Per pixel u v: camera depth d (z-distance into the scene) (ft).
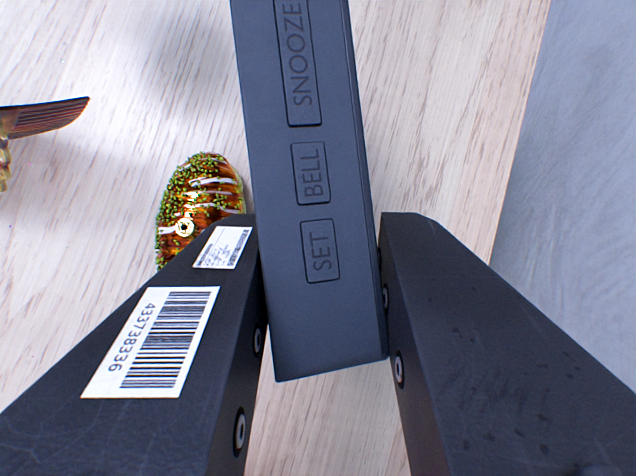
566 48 1.536
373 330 0.288
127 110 0.708
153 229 0.688
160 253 0.587
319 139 0.283
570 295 1.092
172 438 0.164
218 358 0.199
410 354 0.220
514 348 0.205
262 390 0.672
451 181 0.746
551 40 1.684
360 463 0.673
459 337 0.211
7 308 0.653
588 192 1.153
